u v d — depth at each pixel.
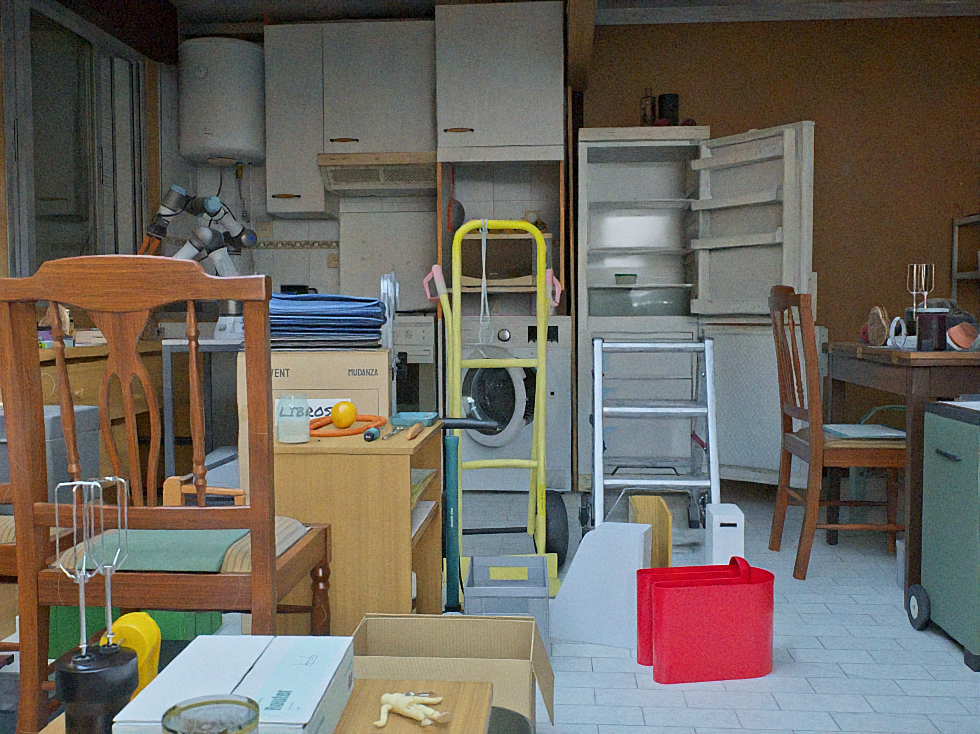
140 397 3.526
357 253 5.205
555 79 4.529
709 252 4.421
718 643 2.268
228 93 4.780
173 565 1.624
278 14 5.094
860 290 5.060
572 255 4.616
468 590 2.279
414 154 4.696
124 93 4.634
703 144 4.426
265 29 4.868
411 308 5.185
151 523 1.587
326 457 2.053
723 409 4.394
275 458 2.061
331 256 5.250
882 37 4.984
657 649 2.257
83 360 3.168
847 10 4.960
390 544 2.052
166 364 3.387
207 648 1.103
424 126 4.835
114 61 4.629
